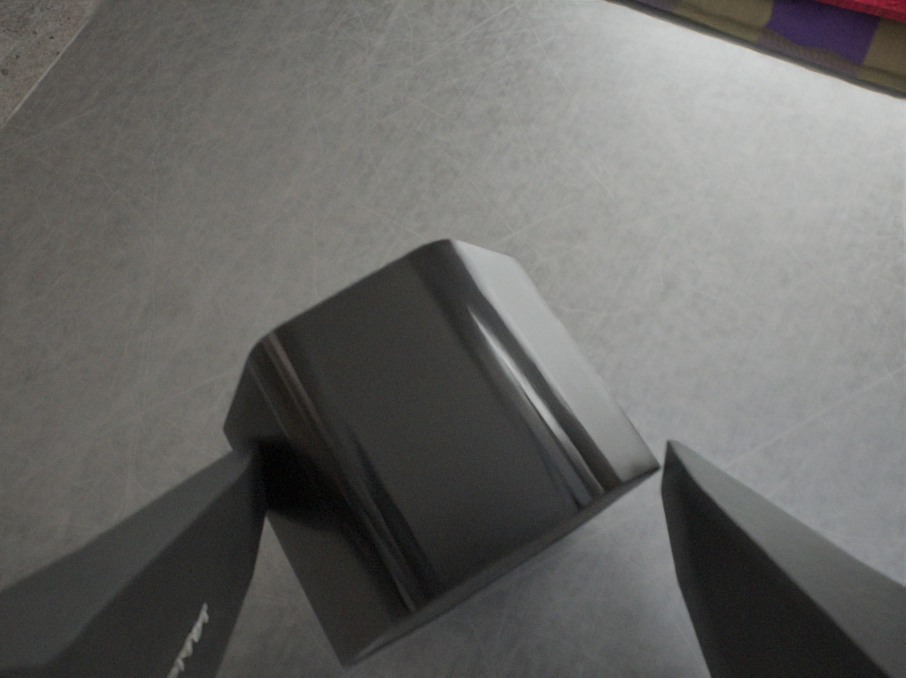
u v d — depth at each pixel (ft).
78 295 0.575
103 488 0.527
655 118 0.595
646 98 0.601
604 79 0.609
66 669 0.242
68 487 0.528
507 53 0.623
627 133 0.592
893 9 0.573
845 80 0.596
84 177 0.608
